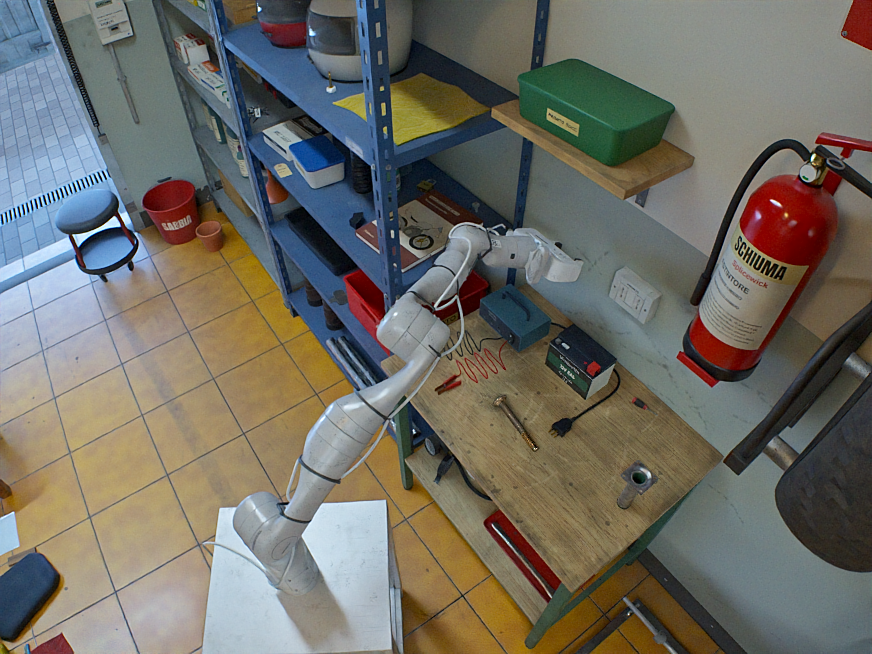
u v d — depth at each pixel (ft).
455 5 4.469
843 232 2.729
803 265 2.585
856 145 2.175
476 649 5.576
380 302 6.408
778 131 2.789
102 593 5.854
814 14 2.321
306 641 3.539
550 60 3.932
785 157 2.826
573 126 3.246
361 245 5.068
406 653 5.553
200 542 6.305
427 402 4.642
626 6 3.189
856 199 2.587
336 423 2.982
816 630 4.125
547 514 4.003
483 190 5.450
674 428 4.455
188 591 5.925
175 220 9.314
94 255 9.125
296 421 7.402
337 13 4.048
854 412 1.192
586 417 4.536
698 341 3.302
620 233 4.191
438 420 4.530
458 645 5.604
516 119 3.575
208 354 8.143
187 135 9.496
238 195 9.364
